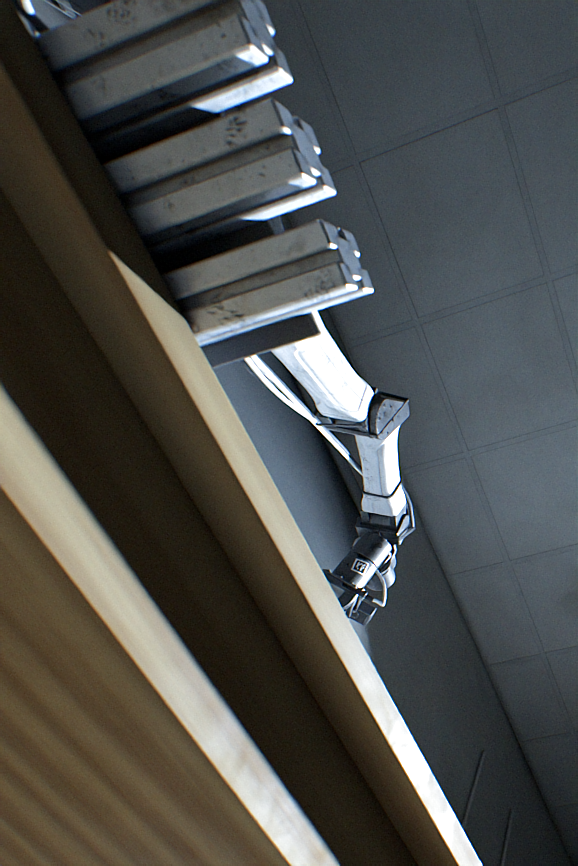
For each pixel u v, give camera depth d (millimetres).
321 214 1867
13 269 258
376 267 1928
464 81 1693
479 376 2070
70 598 252
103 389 287
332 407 632
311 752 371
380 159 1791
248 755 319
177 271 306
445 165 1789
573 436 2149
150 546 291
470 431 2162
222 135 278
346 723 398
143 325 285
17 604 367
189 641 300
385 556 849
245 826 315
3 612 370
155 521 298
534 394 2088
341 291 312
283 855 326
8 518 236
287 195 308
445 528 2349
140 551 285
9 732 420
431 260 1910
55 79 277
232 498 325
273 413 1503
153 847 471
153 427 309
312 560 371
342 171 1811
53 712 408
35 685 397
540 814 2910
